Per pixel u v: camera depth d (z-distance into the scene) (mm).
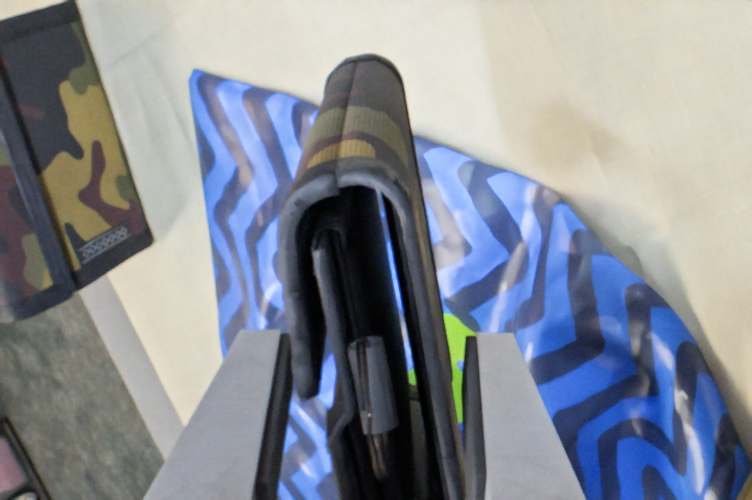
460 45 456
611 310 441
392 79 253
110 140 562
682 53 412
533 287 454
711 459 447
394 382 220
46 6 532
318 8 482
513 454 156
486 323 495
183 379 619
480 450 157
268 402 157
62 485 2441
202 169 548
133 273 606
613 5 418
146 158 569
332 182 155
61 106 537
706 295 444
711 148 420
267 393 158
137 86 553
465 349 178
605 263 437
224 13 509
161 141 559
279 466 158
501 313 490
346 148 171
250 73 515
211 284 580
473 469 154
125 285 614
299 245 160
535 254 466
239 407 155
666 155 430
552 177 458
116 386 2218
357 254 181
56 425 2368
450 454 168
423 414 227
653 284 453
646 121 429
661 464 476
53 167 531
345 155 167
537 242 467
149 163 569
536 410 165
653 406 470
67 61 541
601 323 447
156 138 560
